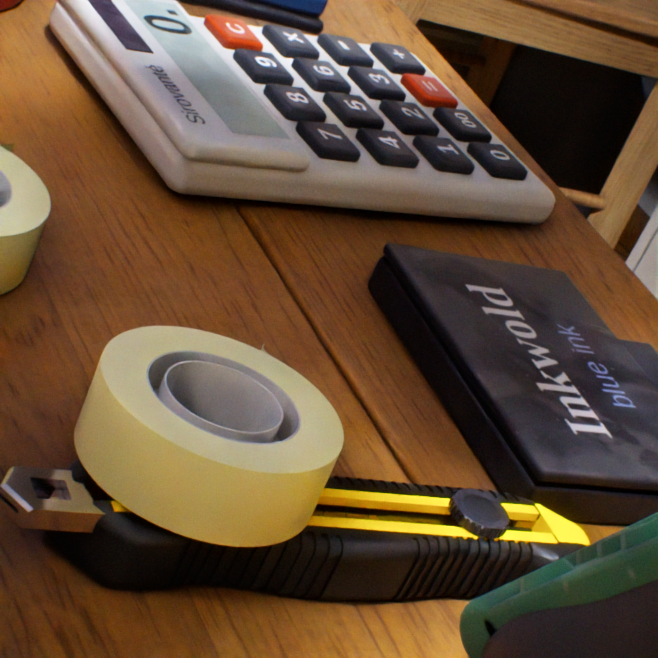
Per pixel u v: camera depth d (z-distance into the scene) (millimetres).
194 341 390
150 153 526
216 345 392
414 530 396
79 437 369
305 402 385
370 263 539
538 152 2609
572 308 530
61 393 416
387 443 459
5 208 437
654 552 79
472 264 527
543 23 2025
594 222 2244
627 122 2567
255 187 531
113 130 545
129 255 484
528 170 612
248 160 522
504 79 2689
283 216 542
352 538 383
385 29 726
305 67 598
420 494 409
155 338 384
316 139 551
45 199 449
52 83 556
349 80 615
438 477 452
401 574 393
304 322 492
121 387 360
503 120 2674
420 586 401
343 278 524
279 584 382
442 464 458
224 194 527
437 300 498
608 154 2597
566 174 2591
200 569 373
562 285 541
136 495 356
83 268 468
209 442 354
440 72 710
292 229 537
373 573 388
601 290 593
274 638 372
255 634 371
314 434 374
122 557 358
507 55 2502
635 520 468
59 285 456
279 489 357
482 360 478
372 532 388
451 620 403
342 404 463
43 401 410
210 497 353
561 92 2566
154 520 356
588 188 2629
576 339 513
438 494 412
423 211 575
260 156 525
